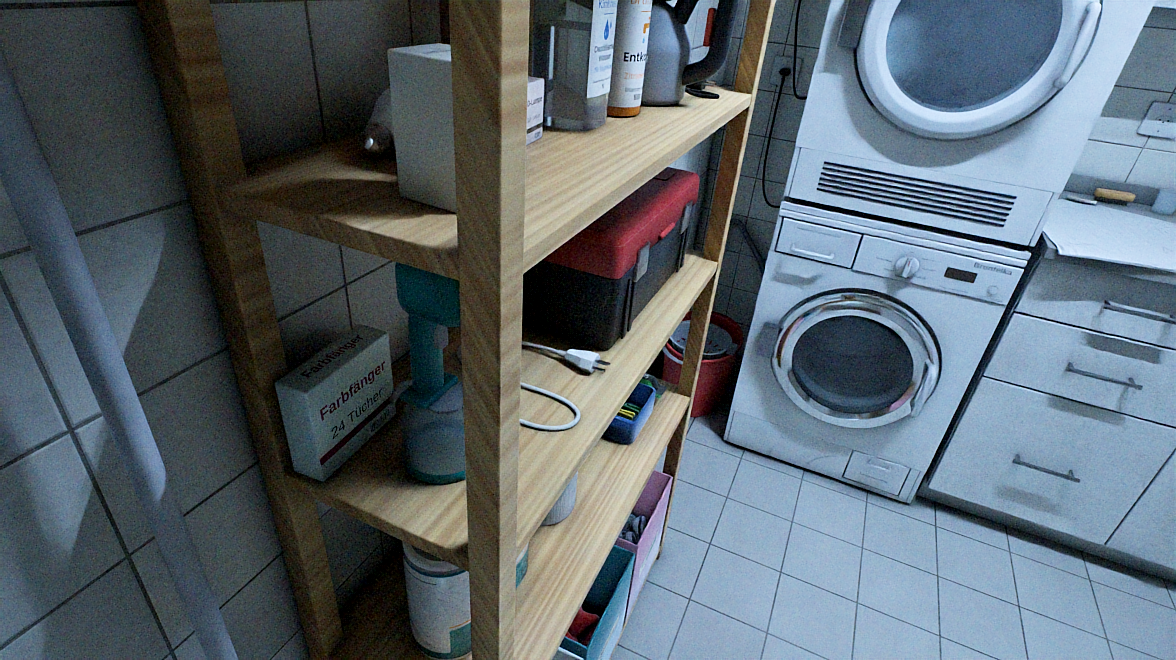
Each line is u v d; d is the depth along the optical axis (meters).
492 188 0.395
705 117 0.889
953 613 1.638
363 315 0.780
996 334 1.670
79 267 0.403
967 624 1.613
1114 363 1.542
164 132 0.499
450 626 0.813
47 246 0.386
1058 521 1.779
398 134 0.494
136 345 0.527
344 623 0.893
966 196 1.508
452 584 0.771
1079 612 1.672
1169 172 1.789
